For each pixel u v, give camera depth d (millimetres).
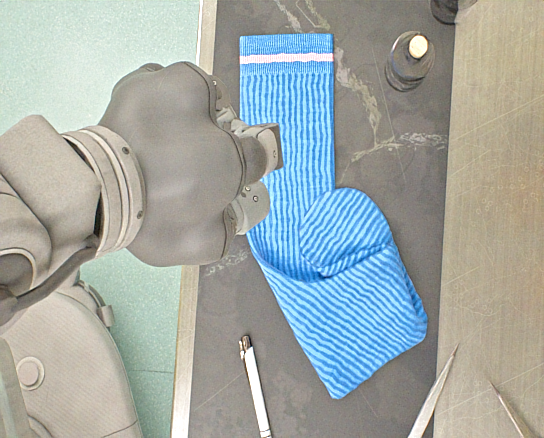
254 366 873
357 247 876
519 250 889
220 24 897
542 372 884
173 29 1810
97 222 460
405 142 891
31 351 1522
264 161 505
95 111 1803
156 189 481
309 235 875
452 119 895
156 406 1776
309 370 881
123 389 1538
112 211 461
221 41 896
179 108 495
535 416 882
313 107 888
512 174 892
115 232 468
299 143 883
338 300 868
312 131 885
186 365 885
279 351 882
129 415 1535
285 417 879
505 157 893
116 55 1808
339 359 869
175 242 506
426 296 884
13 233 399
